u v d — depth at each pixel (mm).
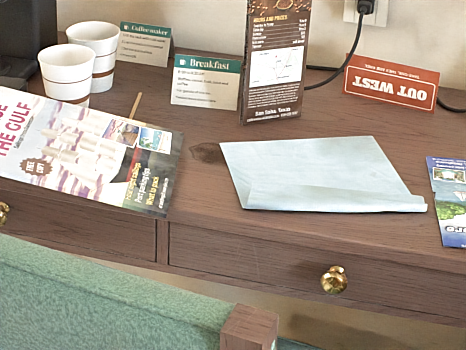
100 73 1400
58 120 1244
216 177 1213
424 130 1360
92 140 1222
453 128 1370
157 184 1172
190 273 1236
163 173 1198
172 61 1538
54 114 1255
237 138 1310
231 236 1188
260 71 1312
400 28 1479
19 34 1456
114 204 1117
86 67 1298
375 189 1202
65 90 1302
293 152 1279
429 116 1402
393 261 1098
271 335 696
